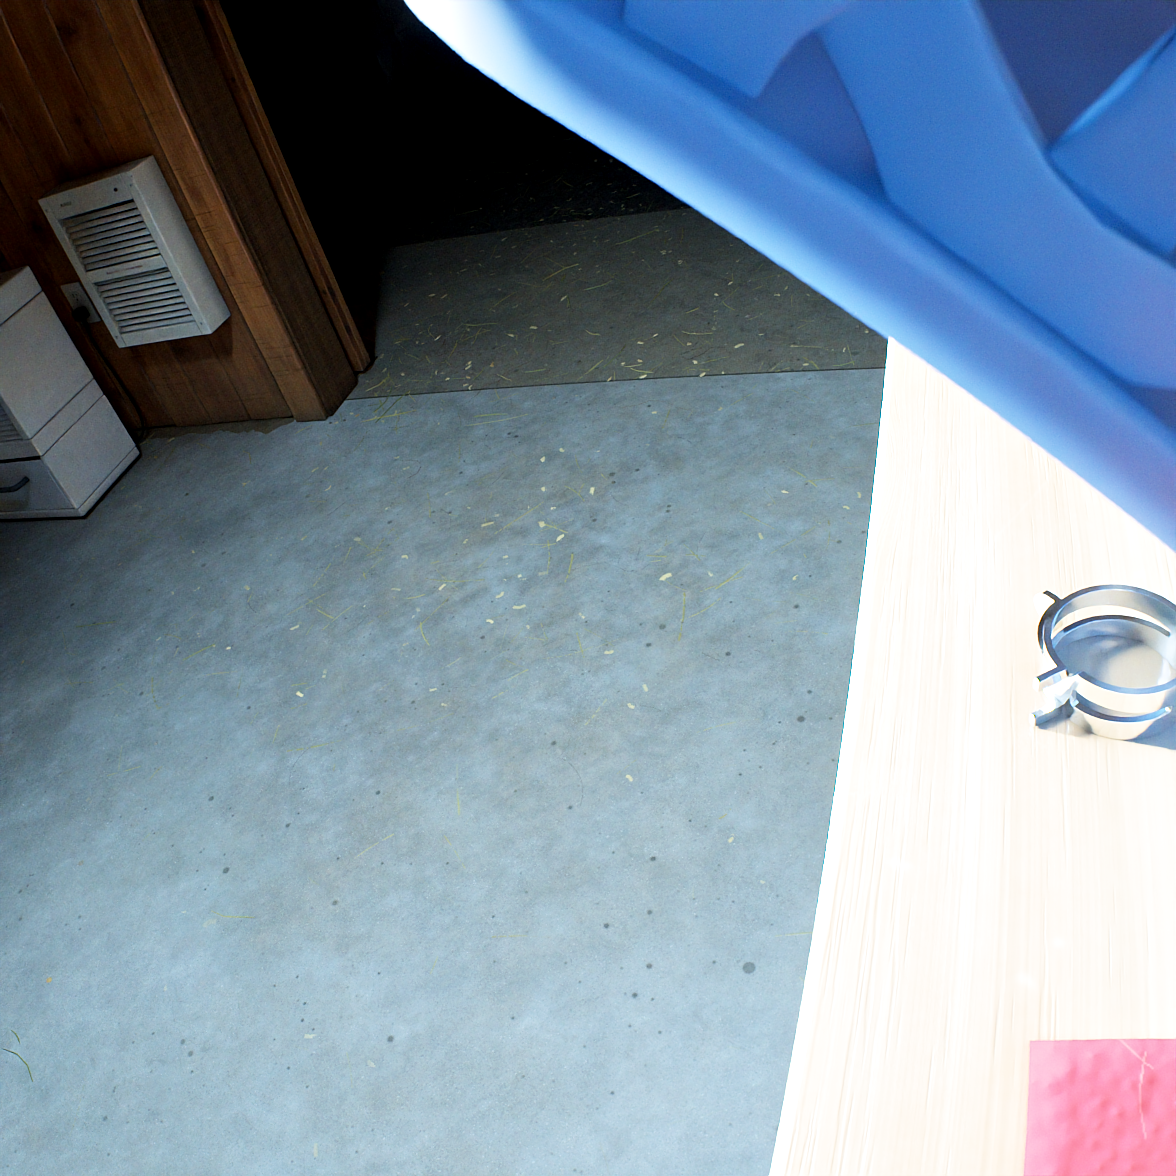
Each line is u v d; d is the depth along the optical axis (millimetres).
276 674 1646
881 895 184
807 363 1953
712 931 1118
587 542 1701
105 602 1950
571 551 1694
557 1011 1089
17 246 2157
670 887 1175
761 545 1587
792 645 1413
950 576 241
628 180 2982
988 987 165
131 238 1986
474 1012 1111
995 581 236
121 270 2019
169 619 1845
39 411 2086
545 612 1595
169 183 1925
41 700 1761
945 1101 153
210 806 1456
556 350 2247
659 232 2616
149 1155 1049
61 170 1964
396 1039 1106
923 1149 148
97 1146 1068
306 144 4509
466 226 3020
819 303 2123
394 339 2516
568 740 1386
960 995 166
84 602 1972
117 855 1424
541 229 2840
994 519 252
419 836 1323
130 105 1807
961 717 210
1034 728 202
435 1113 1028
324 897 1283
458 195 3277
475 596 1668
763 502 1665
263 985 1200
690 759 1310
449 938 1194
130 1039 1177
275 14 7752
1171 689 183
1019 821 188
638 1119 975
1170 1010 152
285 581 1839
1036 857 181
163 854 1405
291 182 2086
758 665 1402
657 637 1492
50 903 1381
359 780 1424
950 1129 149
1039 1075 150
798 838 1180
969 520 254
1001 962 168
